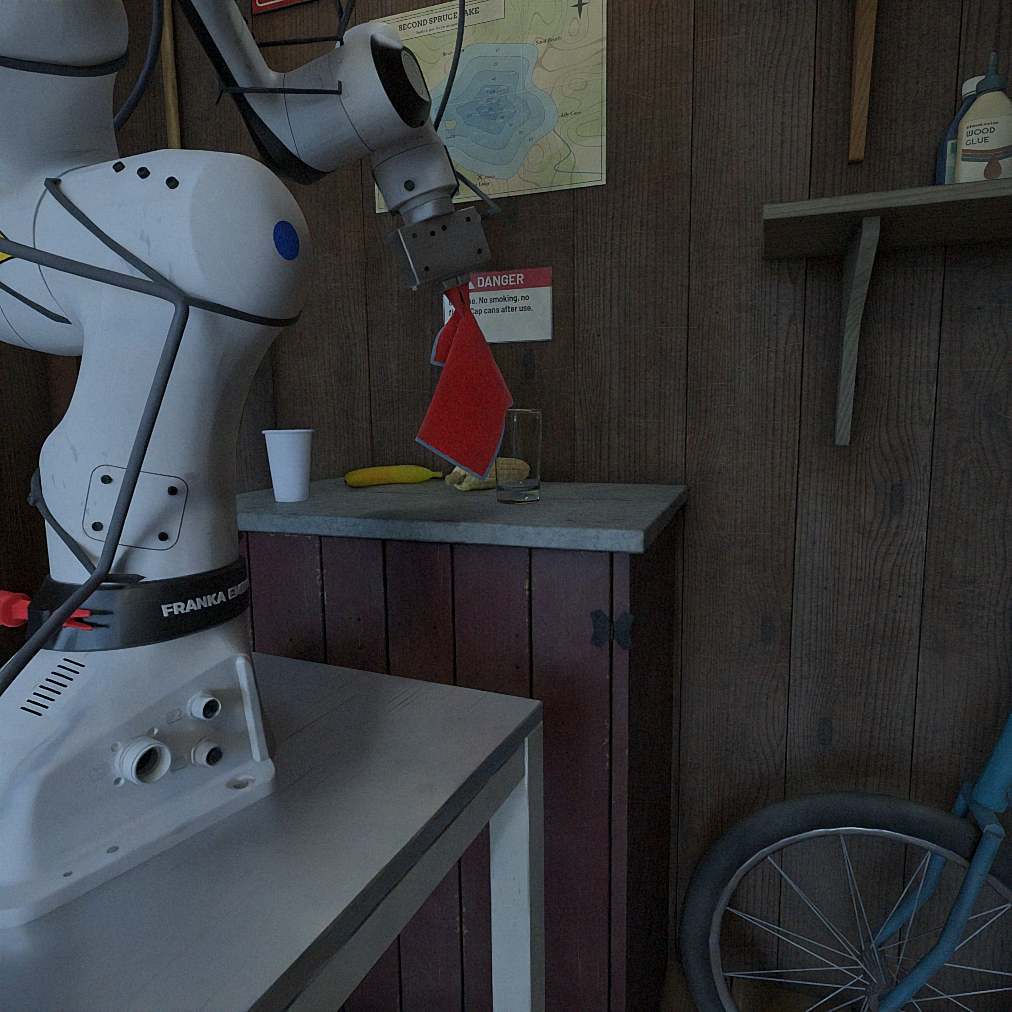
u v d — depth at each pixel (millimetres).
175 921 325
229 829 396
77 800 360
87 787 364
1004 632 987
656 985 1076
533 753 552
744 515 1088
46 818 348
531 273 1152
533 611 775
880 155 964
